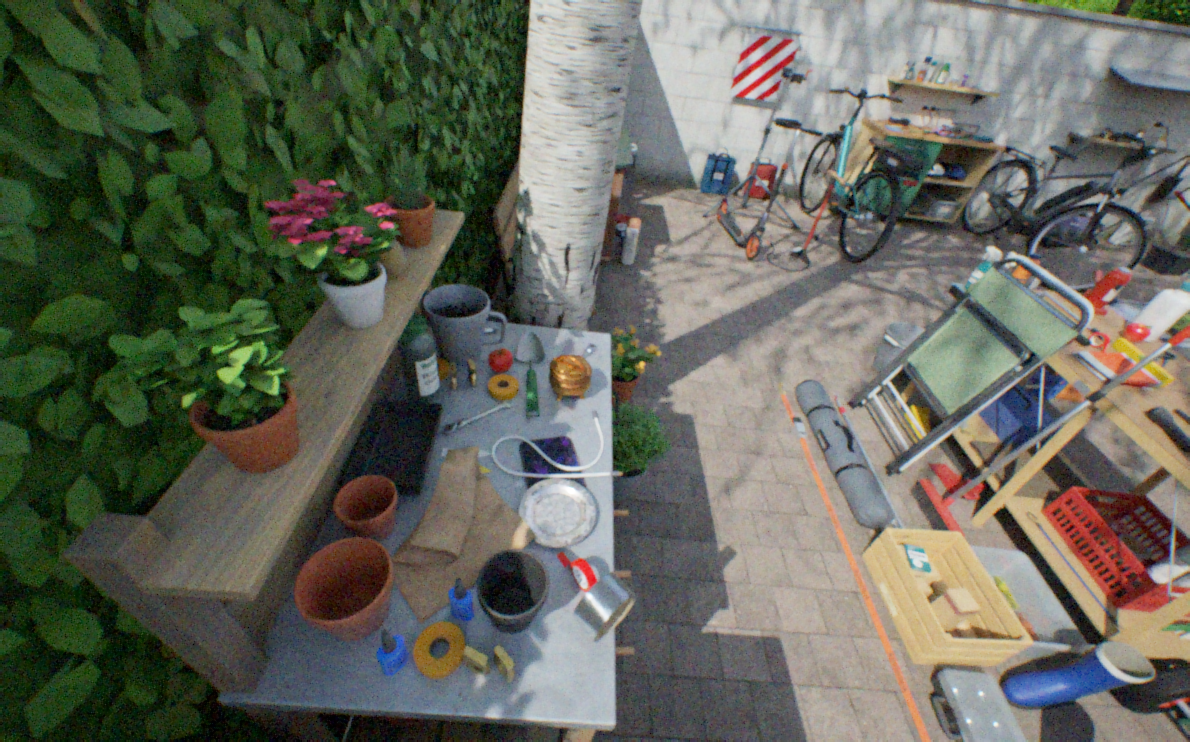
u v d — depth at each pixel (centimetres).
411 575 81.7
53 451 55.9
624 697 146.5
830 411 240.2
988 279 211.7
